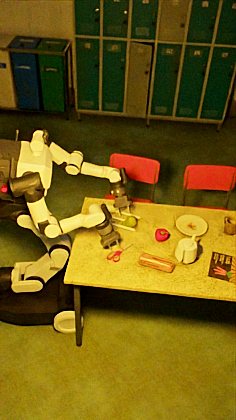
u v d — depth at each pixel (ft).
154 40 14.383
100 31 14.383
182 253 7.322
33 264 9.188
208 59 14.619
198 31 14.042
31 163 6.842
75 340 9.105
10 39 15.708
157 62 14.875
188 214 8.782
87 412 7.933
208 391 8.327
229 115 17.484
